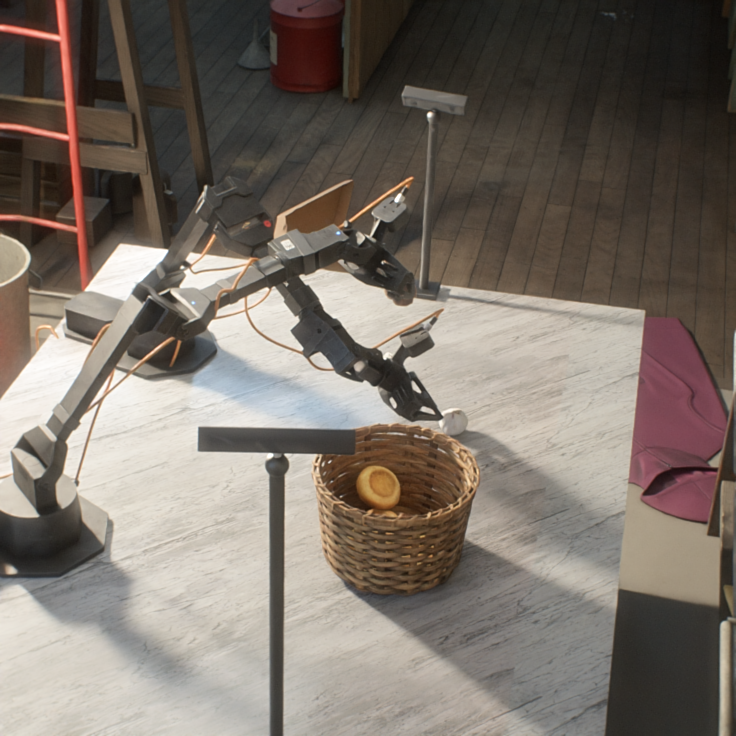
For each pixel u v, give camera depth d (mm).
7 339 3590
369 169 5207
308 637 2135
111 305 2810
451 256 4675
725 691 2011
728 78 6056
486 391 2704
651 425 3893
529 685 2069
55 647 2101
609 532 2366
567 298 4471
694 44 6396
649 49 6328
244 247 2452
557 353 2825
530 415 2642
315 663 2090
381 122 5566
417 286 3004
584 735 1993
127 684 2044
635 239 4818
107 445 2519
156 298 2188
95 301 2821
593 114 5701
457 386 2714
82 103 4827
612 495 2449
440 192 5069
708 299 4495
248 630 2143
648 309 4430
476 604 2208
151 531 2327
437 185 5116
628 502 3618
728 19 6684
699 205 5049
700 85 5992
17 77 5808
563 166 5285
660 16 6692
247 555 2285
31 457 2241
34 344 4127
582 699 2050
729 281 4596
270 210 4906
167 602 2188
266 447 1598
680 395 4020
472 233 4816
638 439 3831
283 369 2743
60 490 2272
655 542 3490
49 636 2119
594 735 1994
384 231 2414
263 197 4987
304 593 2215
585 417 2643
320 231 2357
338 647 2119
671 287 4551
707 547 3481
